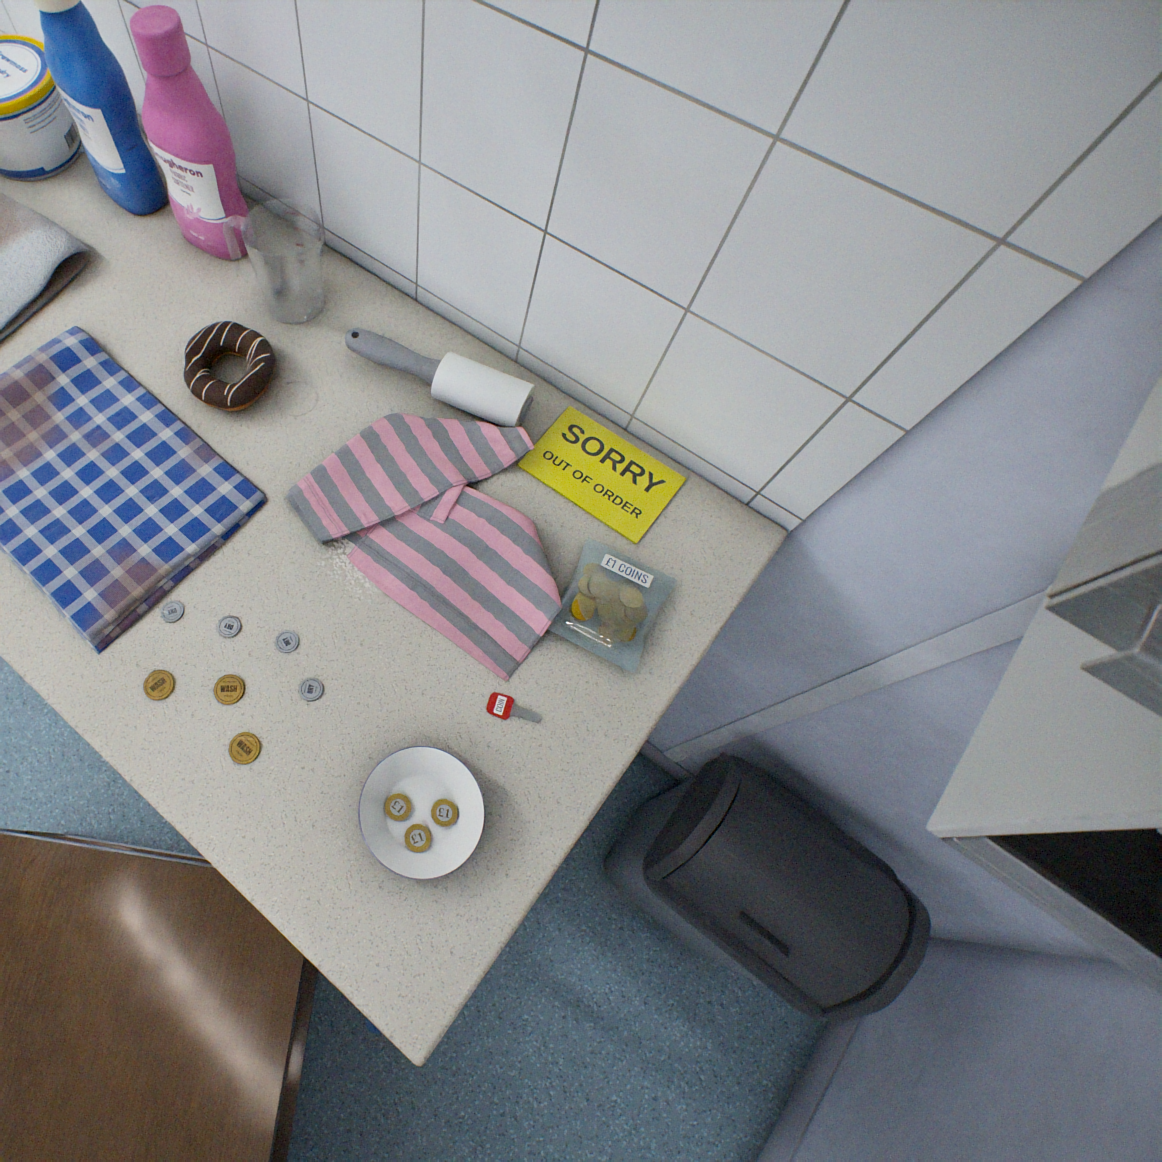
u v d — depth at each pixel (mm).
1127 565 268
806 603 773
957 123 382
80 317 812
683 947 1330
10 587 680
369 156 697
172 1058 897
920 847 1004
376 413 754
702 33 430
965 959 1107
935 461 547
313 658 648
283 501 713
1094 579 281
